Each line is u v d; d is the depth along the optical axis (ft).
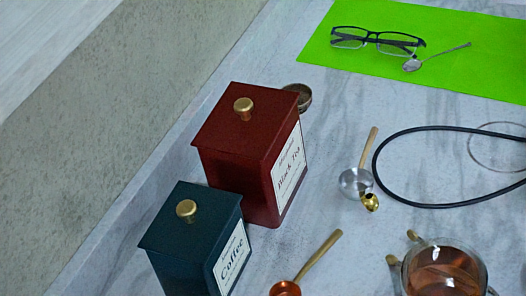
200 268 2.319
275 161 2.561
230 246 2.462
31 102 2.170
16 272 2.278
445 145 2.919
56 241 2.423
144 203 2.746
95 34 2.368
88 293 2.545
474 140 2.915
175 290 2.516
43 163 2.279
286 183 2.708
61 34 1.278
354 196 2.727
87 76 2.379
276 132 2.514
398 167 2.874
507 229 2.585
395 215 2.705
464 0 3.595
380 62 3.345
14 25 1.301
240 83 2.735
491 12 3.493
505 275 2.453
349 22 3.604
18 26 1.296
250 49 3.267
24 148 2.187
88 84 2.392
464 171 2.807
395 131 3.019
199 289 2.432
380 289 2.488
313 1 3.788
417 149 2.927
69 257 2.507
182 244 2.348
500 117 2.984
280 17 3.481
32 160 2.230
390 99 3.163
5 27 1.301
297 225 2.742
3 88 1.182
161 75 2.775
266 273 2.607
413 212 2.703
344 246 2.640
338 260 2.600
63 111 2.310
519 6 3.493
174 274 2.427
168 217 2.440
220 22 3.097
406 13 3.583
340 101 3.203
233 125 2.574
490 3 3.545
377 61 3.354
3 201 2.156
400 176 2.838
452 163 2.846
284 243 2.691
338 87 3.272
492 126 2.955
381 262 2.566
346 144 3.008
